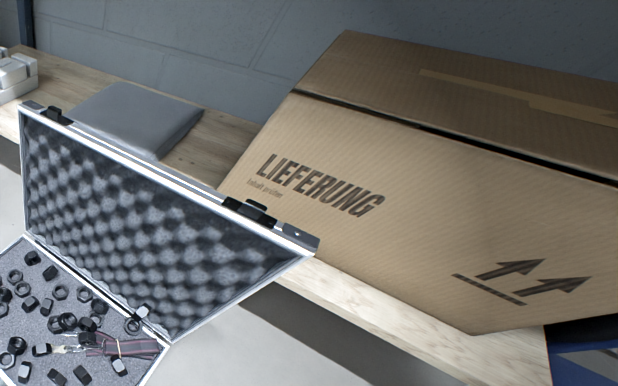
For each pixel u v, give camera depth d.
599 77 0.386
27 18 0.879
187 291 0.375
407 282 0.366
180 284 0.375
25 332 0.489
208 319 0.362
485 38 0.421
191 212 0.292
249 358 0.509
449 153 0.270
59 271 0.561
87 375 0.412
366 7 0.472
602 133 0.253
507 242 0.283
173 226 0.326
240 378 0.490
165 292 0.406
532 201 0.255
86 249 0.488
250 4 0.561
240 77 0.652
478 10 0.410
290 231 0.240
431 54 0.357
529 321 0.310
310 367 0.498
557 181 0.240
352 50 0.369
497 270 0.301
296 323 0.546
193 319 0.404
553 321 0.297
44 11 0.866
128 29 0.742
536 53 0.403
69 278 0.551
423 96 0.294
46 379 0.445
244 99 0.676
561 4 0.370
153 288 0.420
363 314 0.376
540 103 0.284
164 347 0.462
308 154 0.348
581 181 0.232
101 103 0.680
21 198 0.758
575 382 0.471
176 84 0.756
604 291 0.261
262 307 0.566
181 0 0.628
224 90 0.691
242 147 0.596
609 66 0.377
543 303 0.293
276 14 0.546
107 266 0.476
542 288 0.287
